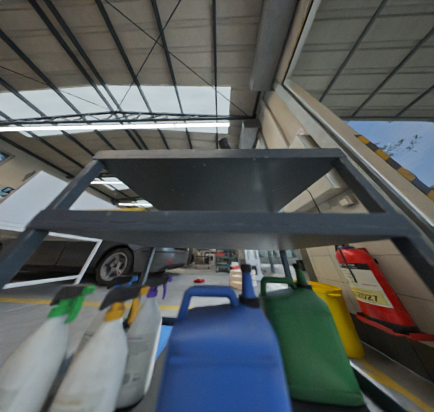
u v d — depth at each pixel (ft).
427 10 4.449
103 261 5.974
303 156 1.109
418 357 1.579
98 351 0.611
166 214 0.810
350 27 4.854
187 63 7.121
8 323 2.436
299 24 3.870
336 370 0.877
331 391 0.829
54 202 0.907
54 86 8.645
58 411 0.504
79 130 11.556
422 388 1.404
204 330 0.616
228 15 5.484
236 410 0.469
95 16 6.165
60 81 8.537
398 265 1.762
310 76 6.207
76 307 0.748
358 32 4.940
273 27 4.328
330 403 0.807
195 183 1.548
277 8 3.998
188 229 0.745
